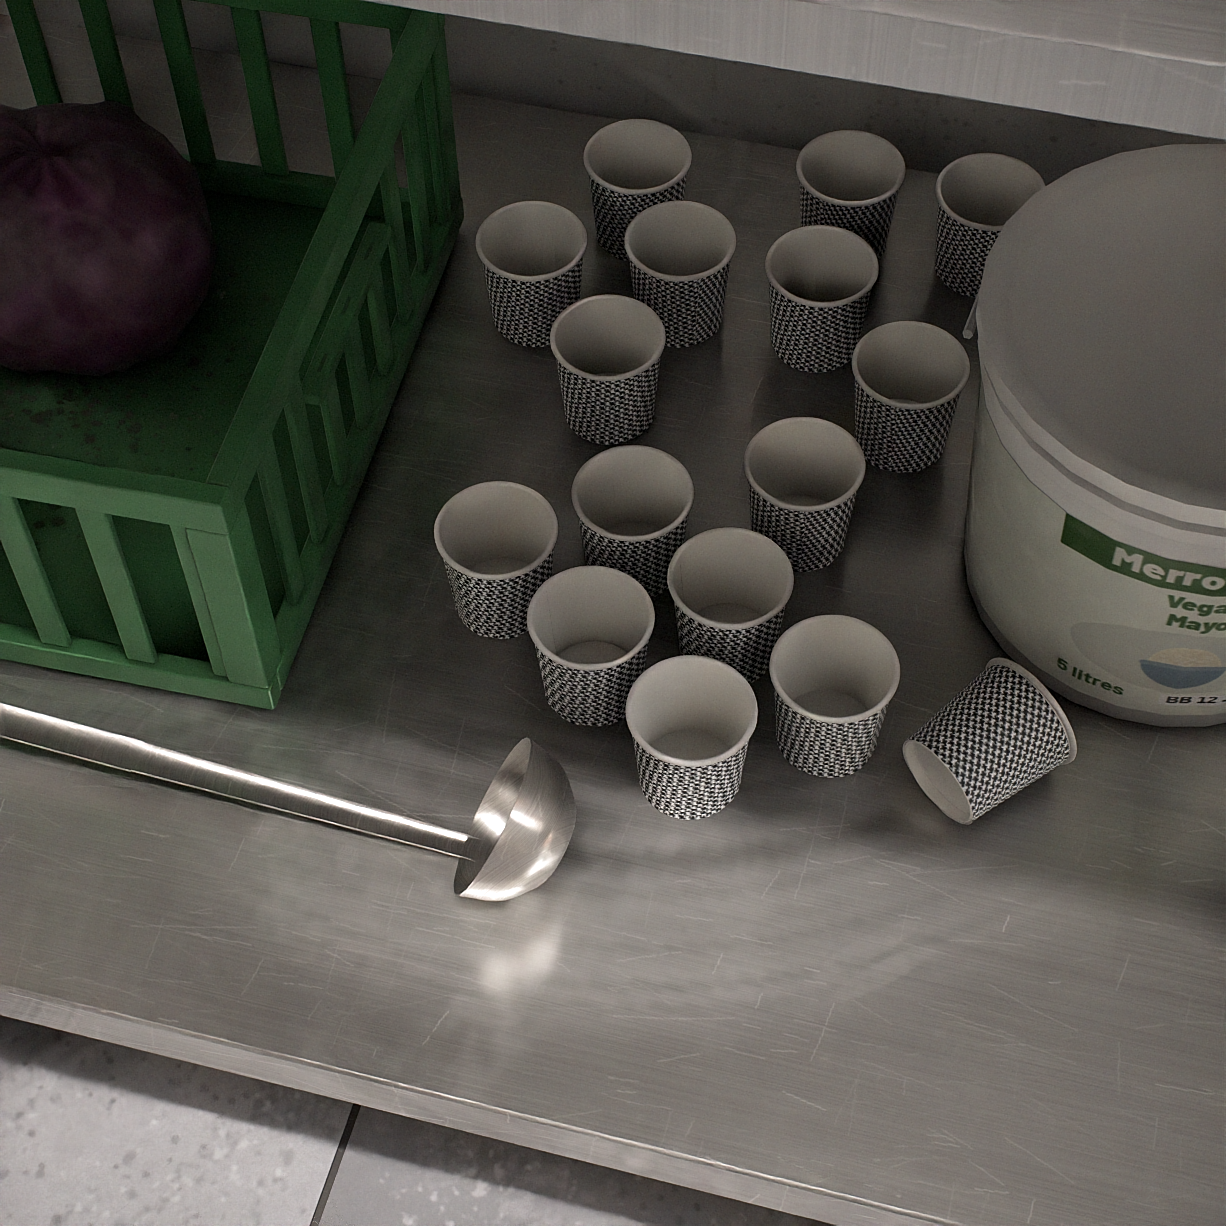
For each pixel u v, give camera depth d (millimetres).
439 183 1215
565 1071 958
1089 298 975
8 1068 1199
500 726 1066
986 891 1008
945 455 1166
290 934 1000
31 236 1106
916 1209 918
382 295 1136
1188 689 1026
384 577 1122
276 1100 1185
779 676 1034
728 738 1047
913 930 997
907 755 1031
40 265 1109
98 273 1117
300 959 992
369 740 1063
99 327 1135
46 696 1081
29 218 1105
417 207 1177
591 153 1230
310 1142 1171
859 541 1132
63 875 1020
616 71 1340
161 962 993
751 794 1041
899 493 1151
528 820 956
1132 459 919
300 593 1084
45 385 1198
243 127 1330
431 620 1105
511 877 961
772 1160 932
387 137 1084
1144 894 1006
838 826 1030
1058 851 1020
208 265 1163
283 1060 966
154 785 1049
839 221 1211
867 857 1020
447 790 1045
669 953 992
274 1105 1184
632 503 1123
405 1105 971
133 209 1123
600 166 1248
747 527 1138
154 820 1037
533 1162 1162
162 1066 1198
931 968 985
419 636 1100
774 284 1159
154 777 1052
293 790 1032
